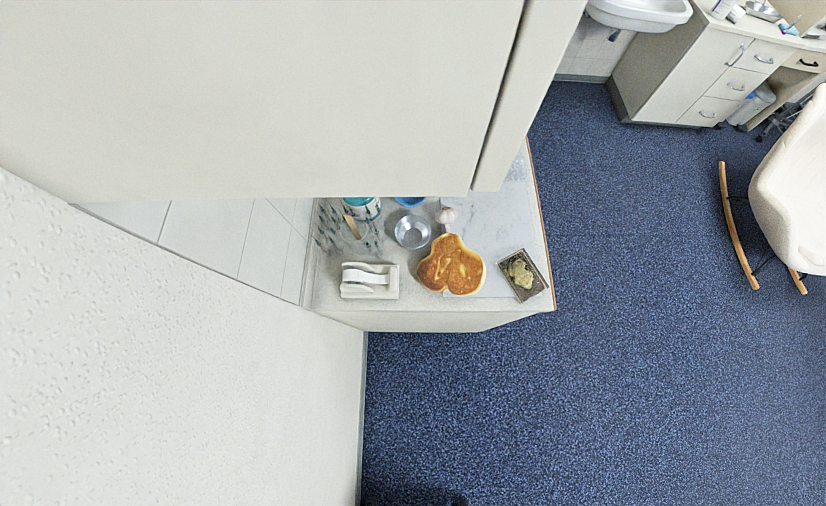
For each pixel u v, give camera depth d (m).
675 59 1.450
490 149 0.143
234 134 0.131
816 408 1.242
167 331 0.296
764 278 1.544
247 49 0.091
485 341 1.496
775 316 1.454
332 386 0.920
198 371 0.341
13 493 0.141
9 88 0.094
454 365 1.459
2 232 0.150
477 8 0.080
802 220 1.281
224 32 0.085
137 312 0.260
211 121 0.122
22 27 0.073
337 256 0.742
